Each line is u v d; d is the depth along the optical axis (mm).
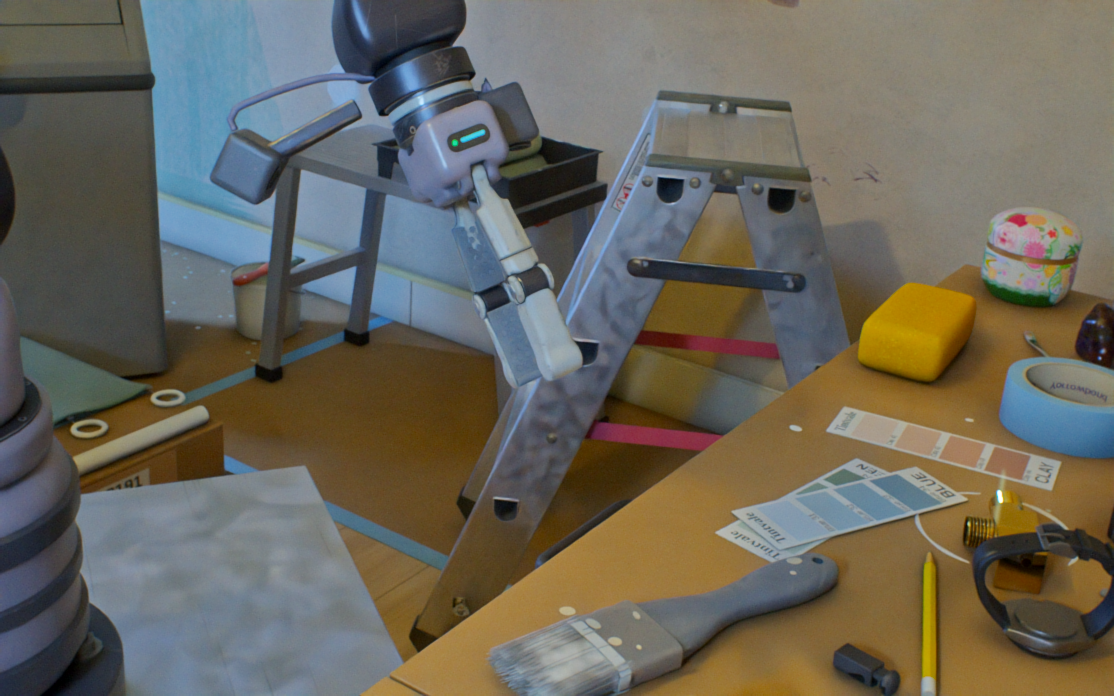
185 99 3379
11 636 743
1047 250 1221
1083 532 721
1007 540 725
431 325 3081
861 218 2416
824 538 825
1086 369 1023
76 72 2464
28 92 2437
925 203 2340
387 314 3153
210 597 981
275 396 2720
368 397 2747
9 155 2466
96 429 1995
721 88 2505
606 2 2596
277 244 2651
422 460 2509
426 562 2182
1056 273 1230
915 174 2335
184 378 2769
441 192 562
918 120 2306
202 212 3435
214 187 3409
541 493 1794
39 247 2552
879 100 2336
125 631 936
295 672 907
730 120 1924
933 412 1015
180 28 3316
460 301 3008
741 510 849
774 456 927
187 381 2757
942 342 1047
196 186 3448
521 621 722
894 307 1094
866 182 2392
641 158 2010
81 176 2538
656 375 2753
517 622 721
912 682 696
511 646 679
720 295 2633
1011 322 1210
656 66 2572
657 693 673
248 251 3375
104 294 2642
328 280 3236
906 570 799
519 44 2742
